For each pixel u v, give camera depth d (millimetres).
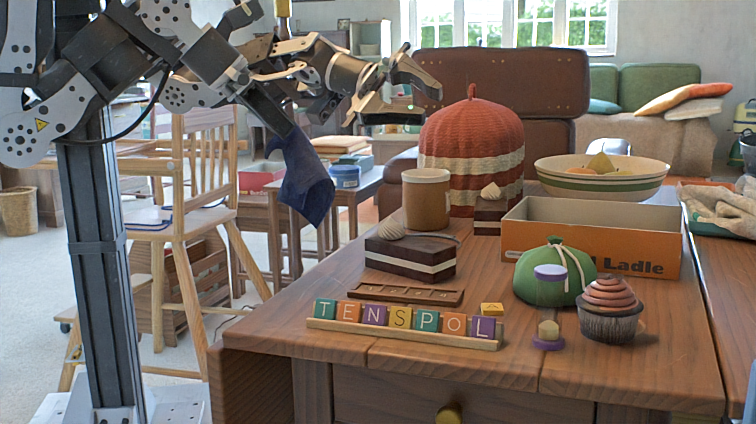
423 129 1252
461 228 1139
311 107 1035
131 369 961
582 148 5564
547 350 676
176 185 1764
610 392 607
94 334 947
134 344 987
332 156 4701
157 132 4205
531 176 2375
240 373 794
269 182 2865
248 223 2898
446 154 1197
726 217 1049
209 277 2648
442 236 1079
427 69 2329
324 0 7063
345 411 762
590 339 699
